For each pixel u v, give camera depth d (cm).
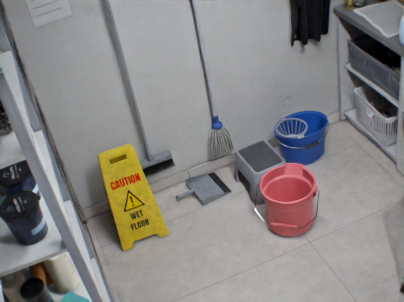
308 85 376.8
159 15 309.7
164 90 337.3
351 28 360.2
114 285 318.5
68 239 162.9
